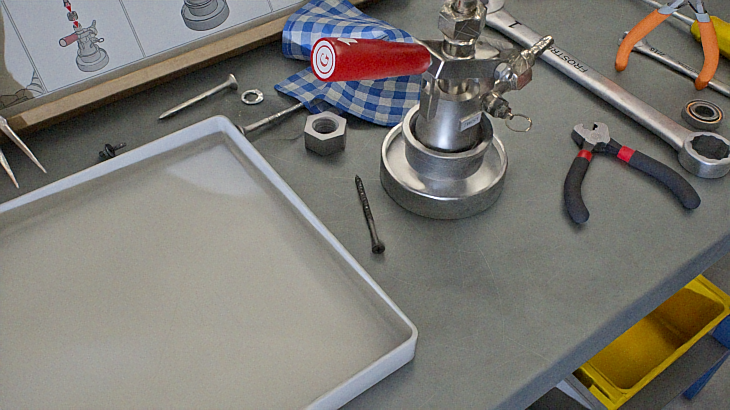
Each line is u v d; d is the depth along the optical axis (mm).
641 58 608
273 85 575
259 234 459
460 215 470
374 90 567
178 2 560
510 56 462
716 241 465
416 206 470
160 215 469
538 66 598
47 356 394
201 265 440
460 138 452
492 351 403
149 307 418
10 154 513
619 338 1238
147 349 398
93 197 480
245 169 501
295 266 441
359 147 524
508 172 507
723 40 598
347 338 404
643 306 446
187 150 510
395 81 570
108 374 386
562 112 555
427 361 398
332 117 521
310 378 386
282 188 465
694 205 475
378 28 539
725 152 512
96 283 430
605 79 569
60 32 519
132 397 377
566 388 1043
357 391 375
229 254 447
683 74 593
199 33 572
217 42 569
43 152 515
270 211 473
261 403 376
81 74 530
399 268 444
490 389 386
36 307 417
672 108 561
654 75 591
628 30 639
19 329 406
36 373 386
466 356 401
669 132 523
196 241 454
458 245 458
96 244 451
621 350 1221
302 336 405
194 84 575
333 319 413
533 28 639
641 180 503
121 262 441
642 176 506
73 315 413
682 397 1381
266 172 479
